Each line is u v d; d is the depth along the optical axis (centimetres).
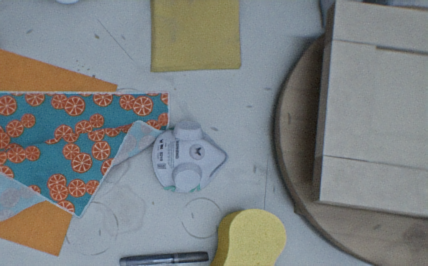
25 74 47.4
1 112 46.6
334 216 41.6
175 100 47.2
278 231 38.6
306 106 43.2
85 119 46.6
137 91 47.3
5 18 48.5
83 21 48.5
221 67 47.6
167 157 41.9
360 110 36.0
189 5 46.9
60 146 45.5
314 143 42.6
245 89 47.4
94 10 48.7
